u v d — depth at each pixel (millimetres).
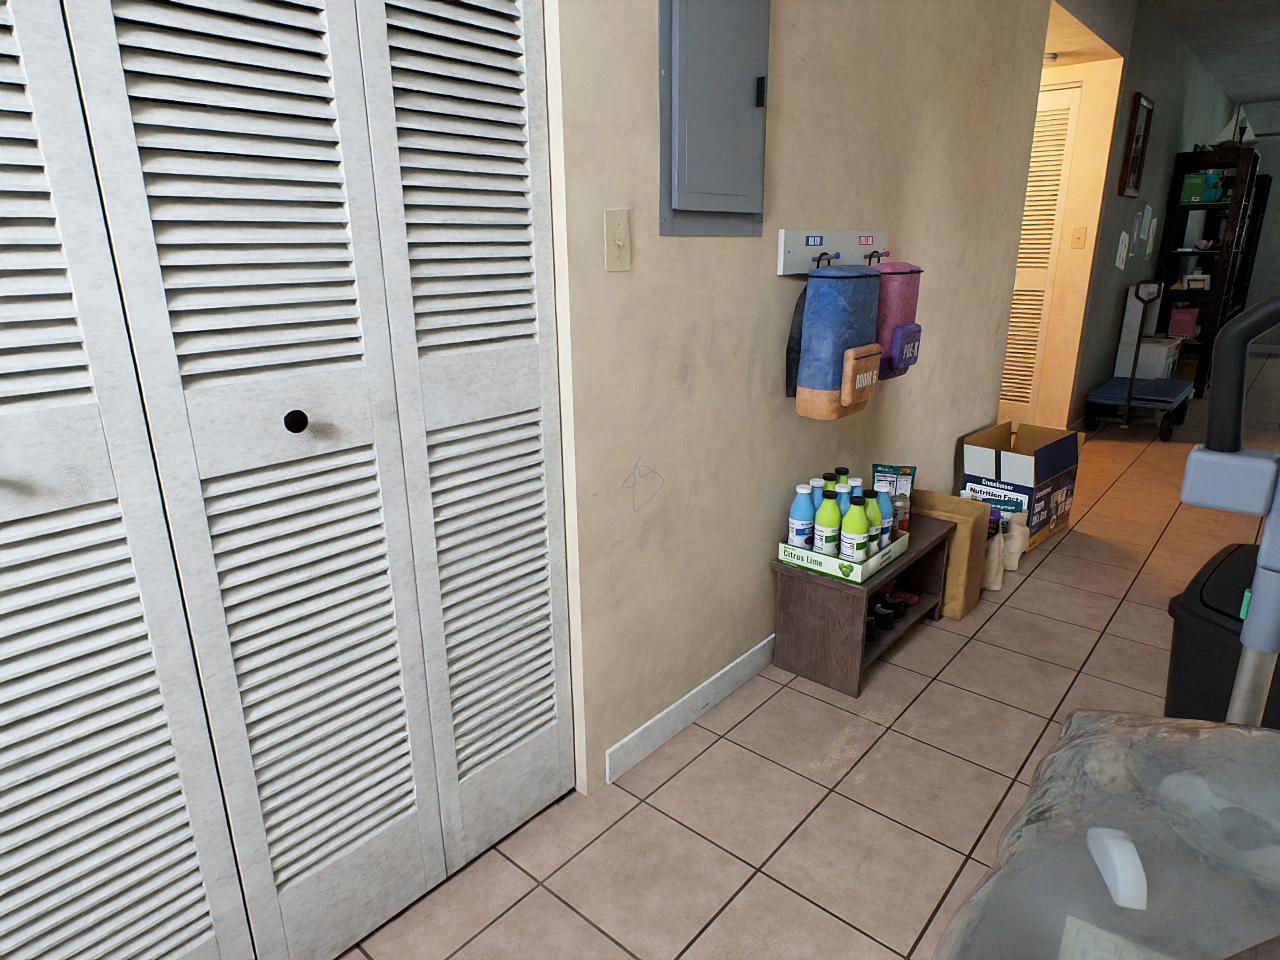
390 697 1315
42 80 820
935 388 2892
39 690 935
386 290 1165
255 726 1145
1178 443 4651
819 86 1907
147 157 916
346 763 1273
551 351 1440
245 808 1147
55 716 945
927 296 2670
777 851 1571
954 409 3095
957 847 1574
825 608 2086
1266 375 6906
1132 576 2828
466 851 1515
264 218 1016
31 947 972
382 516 1236
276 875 1216
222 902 1147
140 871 1055
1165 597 2660
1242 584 1484
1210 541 3147
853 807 1688
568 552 1574
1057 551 3061
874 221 2264
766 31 1671
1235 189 5520
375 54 1085
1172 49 4969
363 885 1340
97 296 892
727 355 1822
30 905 965
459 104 1216
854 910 1429
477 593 1415
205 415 1004
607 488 1585
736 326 1828
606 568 1630
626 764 1799
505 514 1450
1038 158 4464
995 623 2492
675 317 1649
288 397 1082
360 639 1245
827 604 2078
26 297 860
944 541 2425
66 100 838
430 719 1387
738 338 1843
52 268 875
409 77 1145
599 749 1729
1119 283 5073
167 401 967
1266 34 5037
